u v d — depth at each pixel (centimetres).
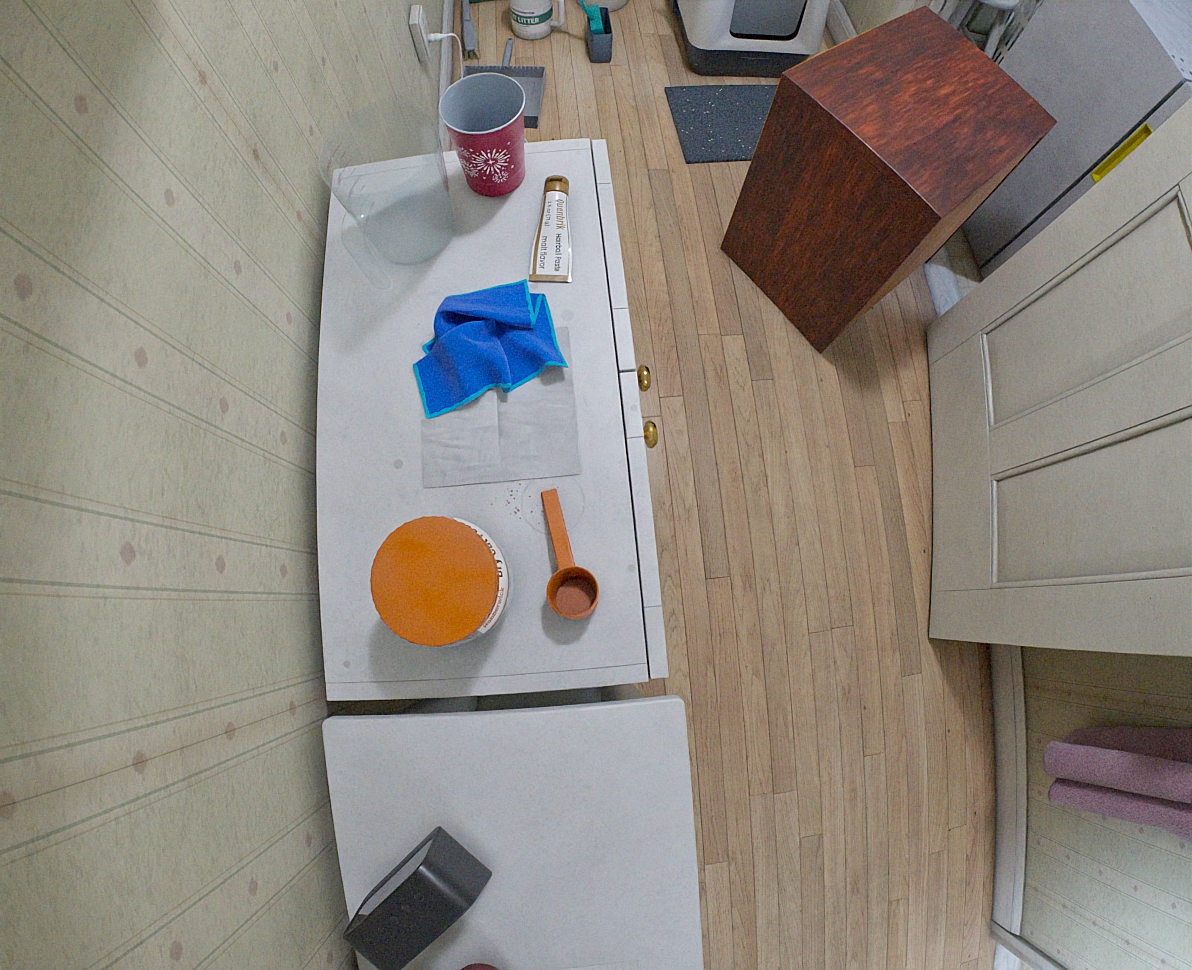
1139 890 73.5
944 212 85.5
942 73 92.2
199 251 40.9
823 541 136.7
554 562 58.2
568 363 61.7
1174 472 65.2
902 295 148.5
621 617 57.3
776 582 134.9
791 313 143.4
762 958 118.3
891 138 88.3
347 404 61.0
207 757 36.6
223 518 43.7
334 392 61.2
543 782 52.5
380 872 50.6
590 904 50.3
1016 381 106.9
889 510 138.0
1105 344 80.8
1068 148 103.8
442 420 60.6
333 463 59.8
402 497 59.2
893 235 97.5
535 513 59.0
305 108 60.4
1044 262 96.1
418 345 62.1
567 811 52.0
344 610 57.2
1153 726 78.6
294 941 41.4
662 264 149.1
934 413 139.6
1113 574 76.5
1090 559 82.2
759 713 129.6
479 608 47.7
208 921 31.4
